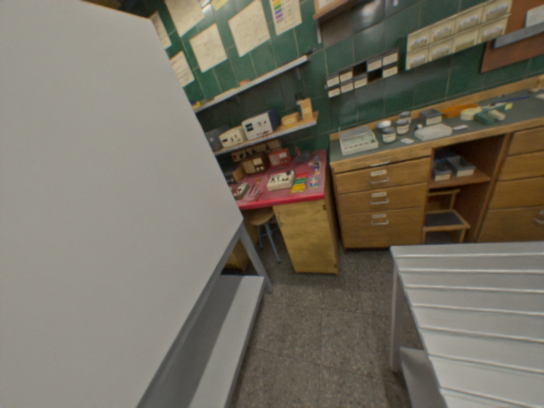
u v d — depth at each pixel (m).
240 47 1.340
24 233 0.375
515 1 0.896
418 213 1.150
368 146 1.092
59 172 0.432
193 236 0.783
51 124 0.428
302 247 1.333
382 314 1.119
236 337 1.084
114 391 0.479
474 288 0.389
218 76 1.497
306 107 1.208
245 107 1.571
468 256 0.447
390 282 1.252
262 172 1.633
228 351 1.037
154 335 0.588
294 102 1.439
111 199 0.522
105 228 0.501
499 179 0.932
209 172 0.925
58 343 0.400
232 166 1.798
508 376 0.284
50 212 0.411
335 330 1.136
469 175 1.030
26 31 0.409
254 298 1.256
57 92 0.444
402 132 1.096
